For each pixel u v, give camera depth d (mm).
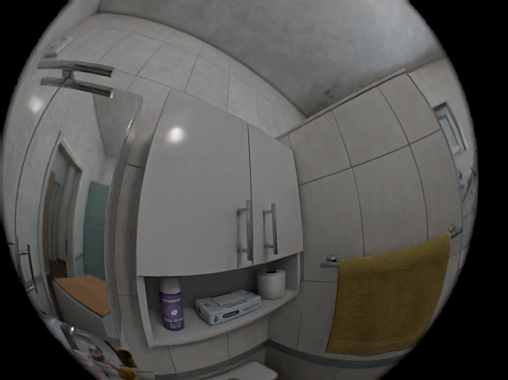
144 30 510
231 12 617
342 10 414
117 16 361
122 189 358
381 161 342
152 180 255
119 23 382
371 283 226
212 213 319
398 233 248
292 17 615
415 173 227
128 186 373
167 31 630
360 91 406
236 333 411
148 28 532
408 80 205
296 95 1367
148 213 234
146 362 156
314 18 576
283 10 573
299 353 322
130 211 359
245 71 1046
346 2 326
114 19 348
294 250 468
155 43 550
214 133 387
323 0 400
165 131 298
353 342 160
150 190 248
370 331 140
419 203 202
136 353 161
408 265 150
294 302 473
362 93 402
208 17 642
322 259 449
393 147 303
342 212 436
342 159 470
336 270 391
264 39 830
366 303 209
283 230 456
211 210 320
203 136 361
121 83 405
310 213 543
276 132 1018
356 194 406
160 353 214
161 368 169
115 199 293
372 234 326
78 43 203
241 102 858
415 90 188
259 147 495
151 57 520
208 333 224
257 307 351
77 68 152
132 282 290
